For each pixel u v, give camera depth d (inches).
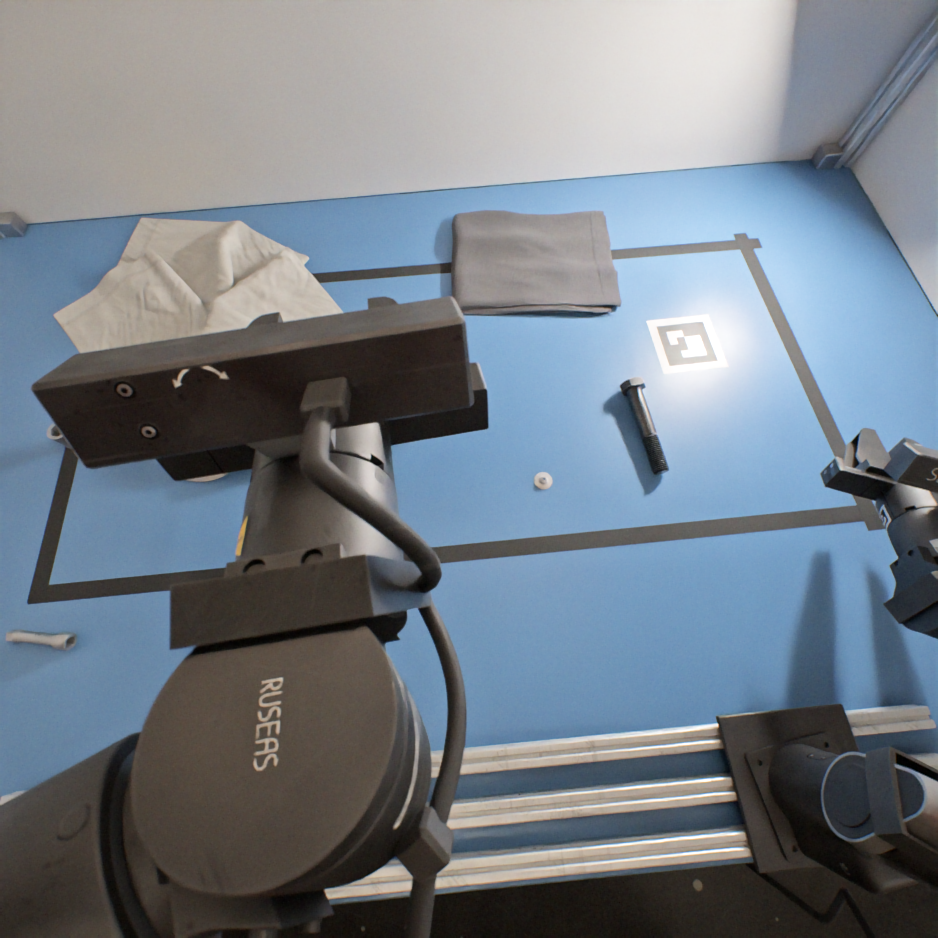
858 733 18.65
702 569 21.97
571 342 26.90
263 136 27.60
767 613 21.17
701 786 18.13
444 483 23.89
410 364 5.57
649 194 31.12
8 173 28.32
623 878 40.98
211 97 25.51
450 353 5.56
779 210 30.30
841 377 25.61
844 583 21.57
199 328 26.88
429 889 4.92
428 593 6.87
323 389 5.27
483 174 30.99
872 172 30.08
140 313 28.19
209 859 3.50
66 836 3.92
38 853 3.86
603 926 39.81
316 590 4.57
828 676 20.16
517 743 19.32
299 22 22.86
